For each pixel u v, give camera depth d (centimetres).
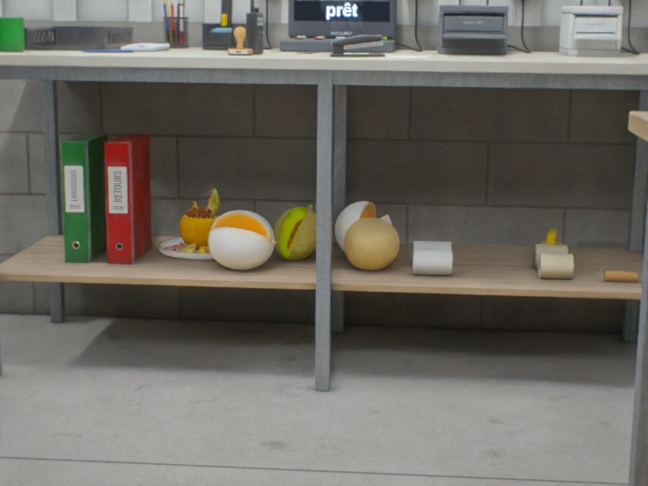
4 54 305.4
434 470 265.8
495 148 371.0
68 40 362.2
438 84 300.8
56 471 262.9
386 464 269.0
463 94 368.4
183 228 353.4
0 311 396.3
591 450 278.9
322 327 316.1
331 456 273.5
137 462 268.6
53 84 370.0
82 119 380.4
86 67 307.6
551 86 298.5
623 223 372.4
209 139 378.2
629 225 366.3
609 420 299.5
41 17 377.0
